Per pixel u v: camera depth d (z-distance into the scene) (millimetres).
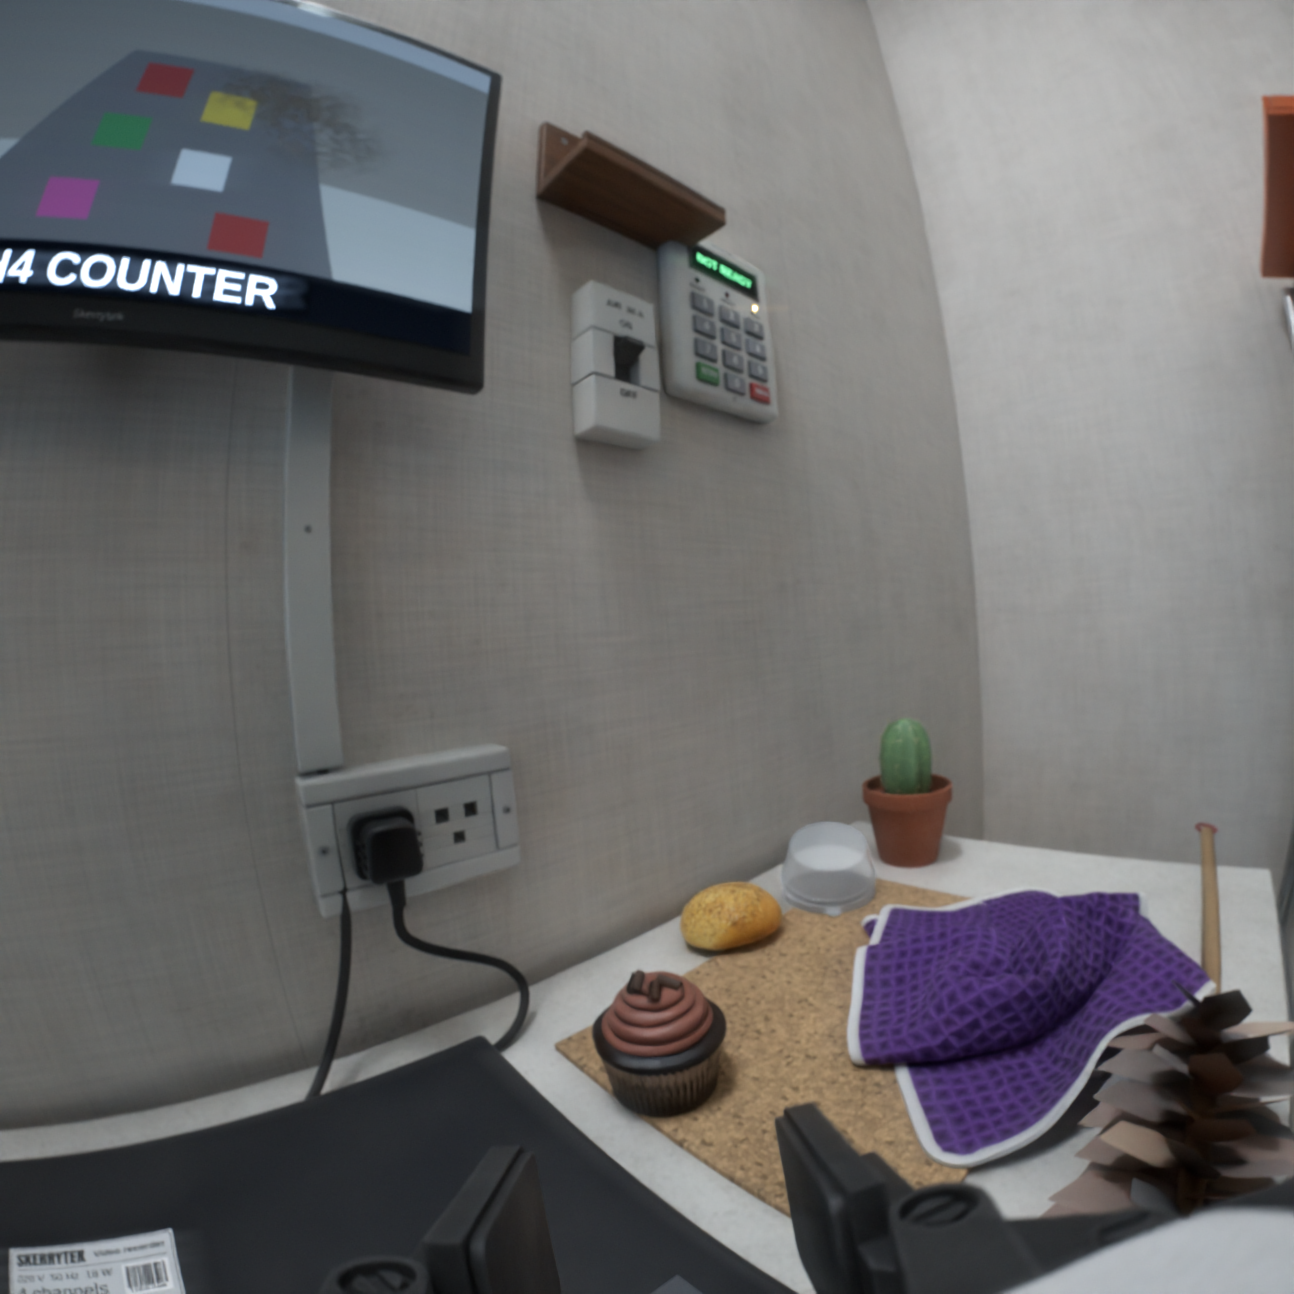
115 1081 179
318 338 246
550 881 391
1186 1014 190
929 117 979
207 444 254
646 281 487
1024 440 933
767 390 556
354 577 313
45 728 190
